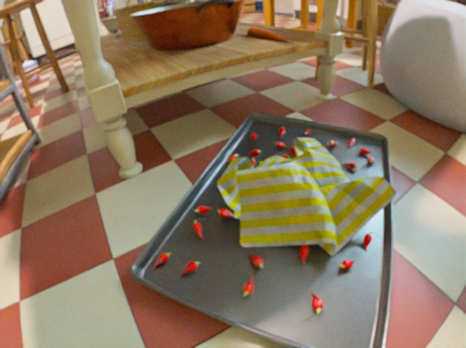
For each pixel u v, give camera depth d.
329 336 0.289
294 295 0.341
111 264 0.407
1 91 0.583
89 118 0.887
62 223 0.489
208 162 0.597
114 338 0.311
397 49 0.653
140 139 0.713
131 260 0.412
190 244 0.427
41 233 0.471
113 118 0.483
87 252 0.429
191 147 0.652
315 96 0.830
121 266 0.404
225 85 0.967
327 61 0.714
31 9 0.919
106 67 0.430
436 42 0.517
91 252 0.429
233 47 0.636
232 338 0.305
